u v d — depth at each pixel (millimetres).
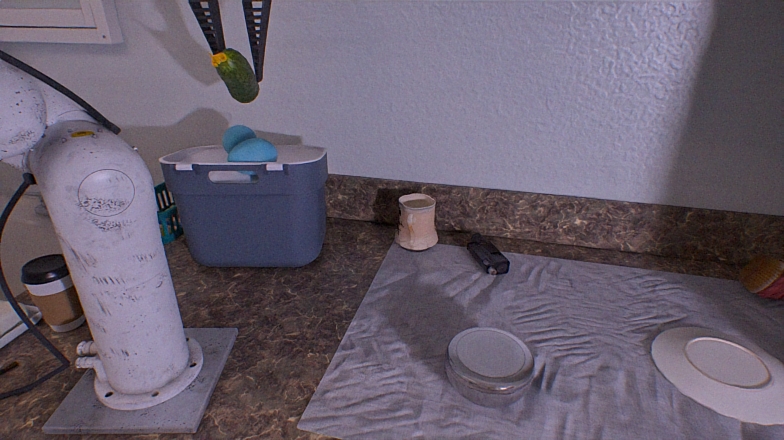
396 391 581
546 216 900
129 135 1103
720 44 729
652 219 850
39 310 665
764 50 718
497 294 766
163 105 1043
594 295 762
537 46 797
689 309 728
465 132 892
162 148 1094
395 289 780
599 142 836
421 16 825
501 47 813
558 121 839
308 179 746
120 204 459
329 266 848
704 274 819
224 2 908
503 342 585
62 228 451
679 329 677
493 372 540
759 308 729
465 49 829
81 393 566
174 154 802
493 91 847
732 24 714
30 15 997
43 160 447
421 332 681
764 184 796
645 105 792
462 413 550
